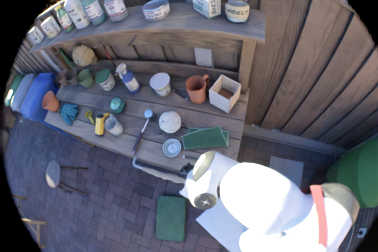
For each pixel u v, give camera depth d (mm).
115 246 1449
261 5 543
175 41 816
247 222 241
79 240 1466
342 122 1036
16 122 2333
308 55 683
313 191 215
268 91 1091
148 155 948
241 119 973
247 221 240
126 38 848
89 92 1172
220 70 959
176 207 1550
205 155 550
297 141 1604
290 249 181
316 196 208
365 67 534
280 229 210
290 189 221
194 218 1527
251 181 266
